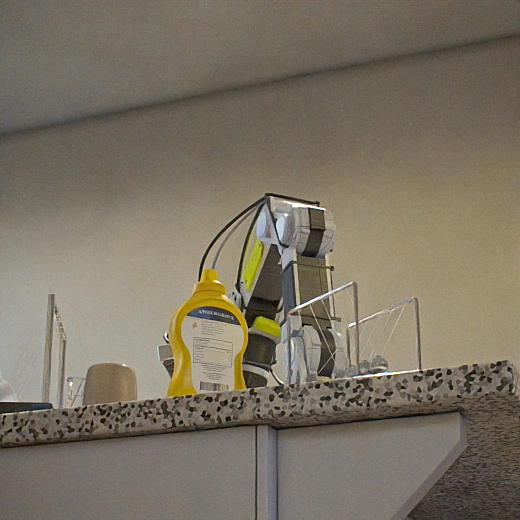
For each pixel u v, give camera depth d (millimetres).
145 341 3587
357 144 3563
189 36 3509
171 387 1462
